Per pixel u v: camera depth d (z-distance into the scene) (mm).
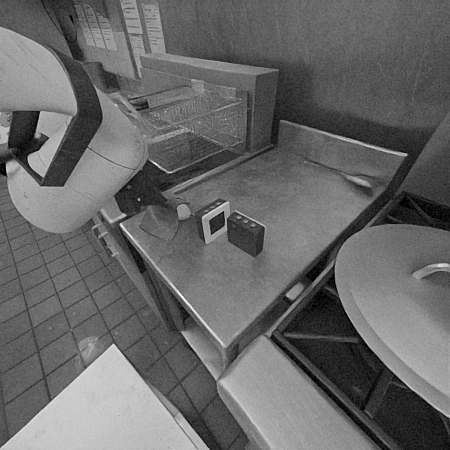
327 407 295
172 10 1112
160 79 1032
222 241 520
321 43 714
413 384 212
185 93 944
